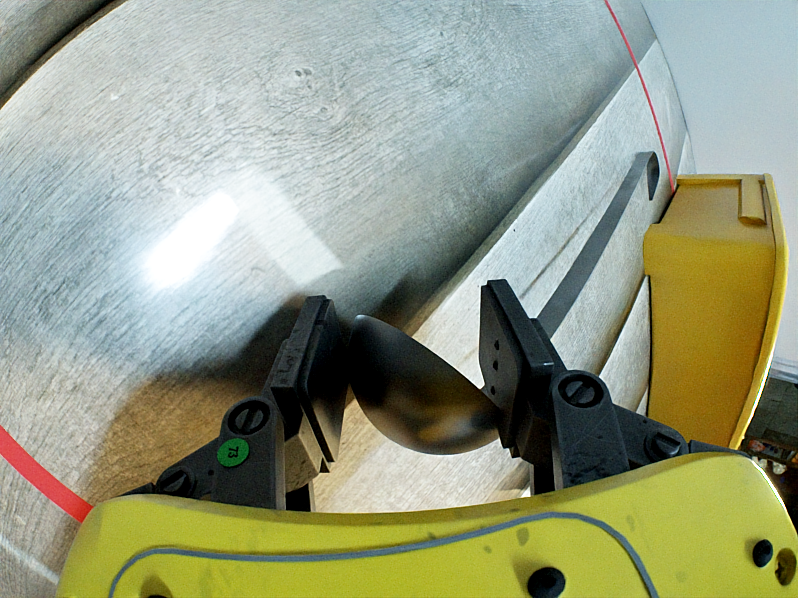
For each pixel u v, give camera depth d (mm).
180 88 78
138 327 84
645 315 304
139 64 68
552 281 189
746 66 233
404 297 135
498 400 84
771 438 1927
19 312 58
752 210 206
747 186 242
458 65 133
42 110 51
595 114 204
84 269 72
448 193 139
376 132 118
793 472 1833
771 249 161
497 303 86
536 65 162
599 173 211
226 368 101
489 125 147
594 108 203
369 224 122
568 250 195
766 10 126
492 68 144
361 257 123
